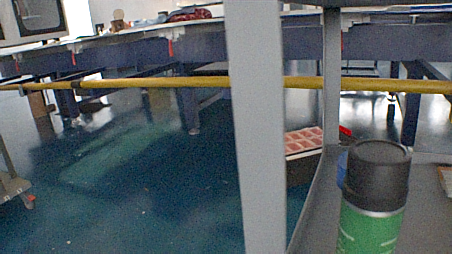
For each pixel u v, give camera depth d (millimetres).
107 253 1137
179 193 1538
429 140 1787
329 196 522
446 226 401
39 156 2210
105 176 1791
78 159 2081
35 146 2445
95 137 2502
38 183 1768
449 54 1324
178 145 2151
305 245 415
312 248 407
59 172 1899
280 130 182
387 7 787
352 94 2973
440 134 1851
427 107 2389
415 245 378
